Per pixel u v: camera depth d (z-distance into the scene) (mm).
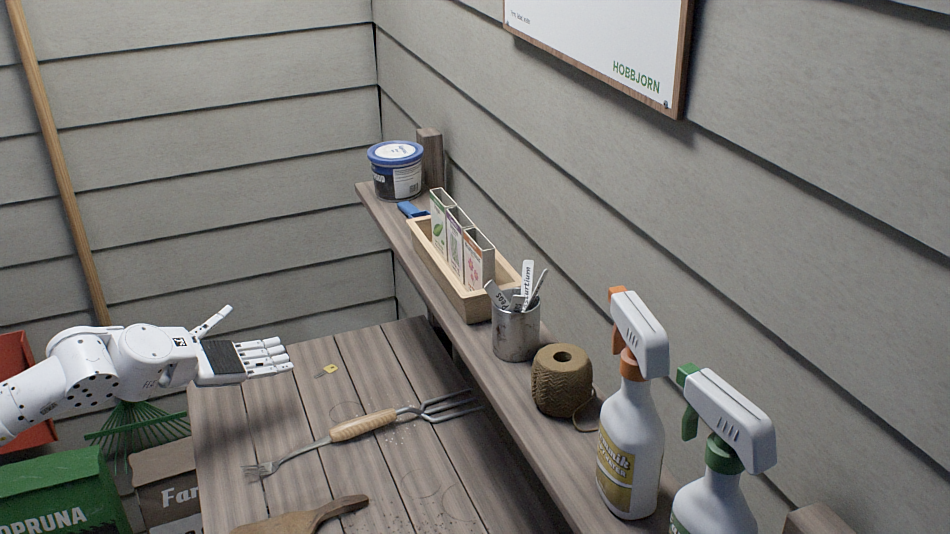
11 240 1813
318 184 2028
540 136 1125
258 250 2050
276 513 1242
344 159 2027
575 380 897
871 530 657
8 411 1093
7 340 1869
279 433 1406
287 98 1905
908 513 618
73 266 1896
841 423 673
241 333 2144
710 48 736
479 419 1426
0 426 1087
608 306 1031
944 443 568
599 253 1032
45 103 1654
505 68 1202
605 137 957
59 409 1133
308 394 1500
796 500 742
